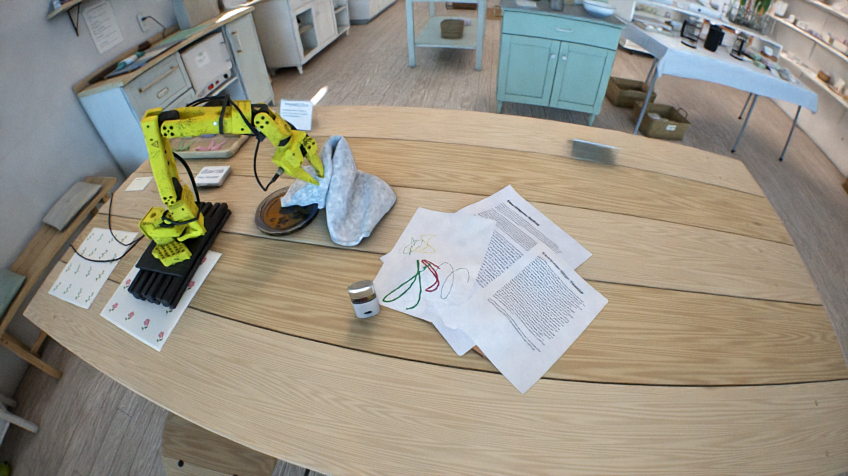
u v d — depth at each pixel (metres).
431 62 3.037
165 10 1.685
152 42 1.665
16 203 1.020
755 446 0.290
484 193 0.642
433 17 3.548
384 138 0.787
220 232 0.609
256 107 0.443
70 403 1.002
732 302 0.444
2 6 0.659
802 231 1.455
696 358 0.394
